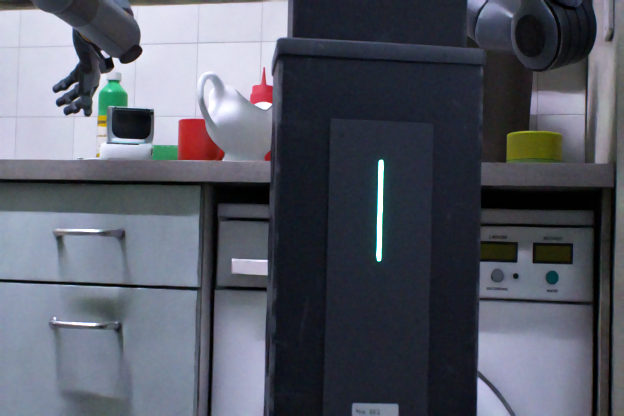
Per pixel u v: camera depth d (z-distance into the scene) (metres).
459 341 0.904
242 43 2.029
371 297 0.895
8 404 1.481
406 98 0.909
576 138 1.857
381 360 0.894
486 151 1.580
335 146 0.898
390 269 0.898
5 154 2.149
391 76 0.909
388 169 0.902
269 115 1.530
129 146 1.490
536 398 1.346
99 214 1.461
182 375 1.416
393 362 0.895
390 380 0.894
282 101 0.897
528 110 1.619
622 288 1.261
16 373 1.480
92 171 1.449
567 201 1.564
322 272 0.894
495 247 1.364
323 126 0.900
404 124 0.906
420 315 0.899
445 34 0.931
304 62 0.901
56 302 1.470
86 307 1.458
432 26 0.930
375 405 0.891
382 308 0.896
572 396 1.334
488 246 1.367
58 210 1.477
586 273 1.334
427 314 0.900
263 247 1.447
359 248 0.896
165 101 2.064
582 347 1.334
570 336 1.339
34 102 2.139
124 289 1.445
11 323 1.486
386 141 0.903
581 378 1.333
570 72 1.866
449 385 0.902
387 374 0.894
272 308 0.891
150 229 1.440
